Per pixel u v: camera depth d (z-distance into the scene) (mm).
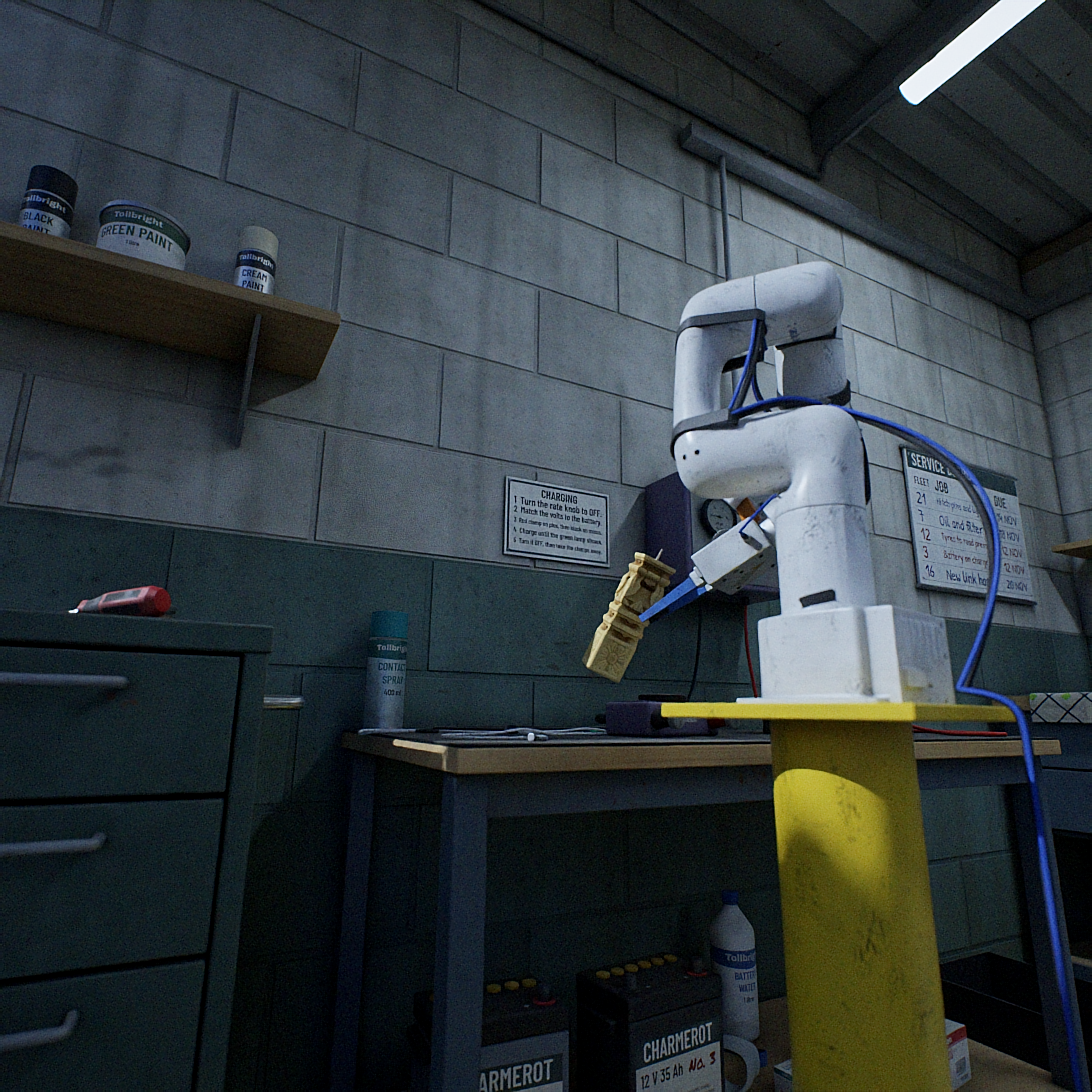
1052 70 2054
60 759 616
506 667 1346
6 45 1145
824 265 712
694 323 739
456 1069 658
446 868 707
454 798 712
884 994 492
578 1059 1018
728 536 834
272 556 1180
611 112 1826
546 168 1669
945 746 1061
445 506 1355
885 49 2025
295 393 1258
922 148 2352
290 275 1300
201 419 1171
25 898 585
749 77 2156
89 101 1191
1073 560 2499
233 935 653
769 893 1538
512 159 1623
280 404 1241
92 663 643
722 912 1329
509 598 1380
